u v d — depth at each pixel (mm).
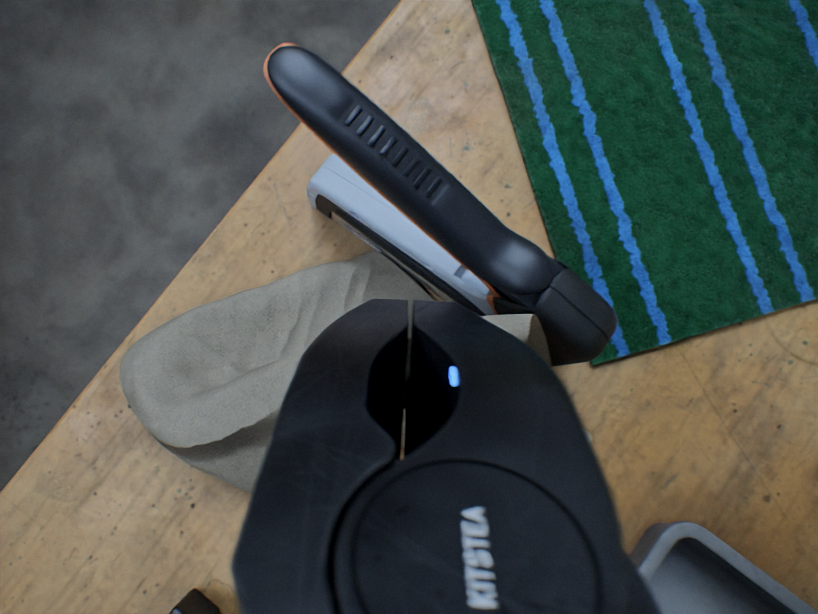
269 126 1272
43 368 1207
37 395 1199
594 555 78
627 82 314
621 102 312
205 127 1275
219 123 1276
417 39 324
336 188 248
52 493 293
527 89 314
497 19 321
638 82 314
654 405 294
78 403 299
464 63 322
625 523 286
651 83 314
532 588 73
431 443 97
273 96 1282
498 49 318
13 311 1225
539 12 321
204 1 1318
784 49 315
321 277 295
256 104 1280
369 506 84
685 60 315
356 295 297
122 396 300
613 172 307
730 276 297
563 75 315
